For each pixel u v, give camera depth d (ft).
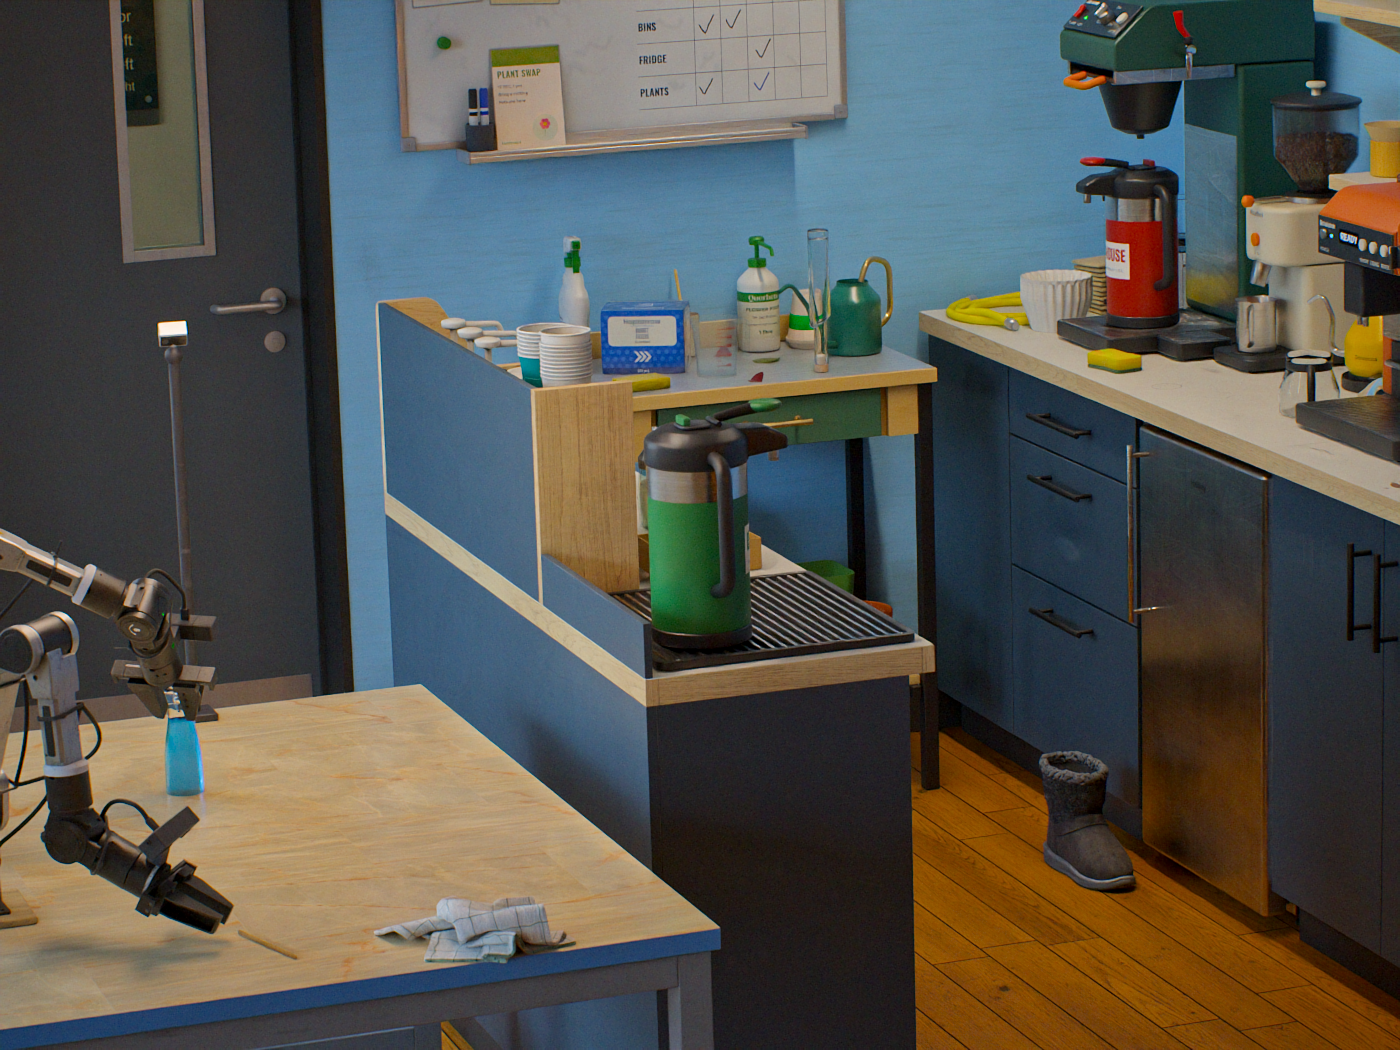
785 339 28.345
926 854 26.459
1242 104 26.582
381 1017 16.754
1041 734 27.444
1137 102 26.561
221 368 27.674
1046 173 28.839
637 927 17.205
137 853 17.118
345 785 19.411
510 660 21.237
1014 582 27.623
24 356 27.208
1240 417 24.631
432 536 22.457
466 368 21.472
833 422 27.114
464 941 16.911
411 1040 21.355
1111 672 26.269
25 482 27.375
